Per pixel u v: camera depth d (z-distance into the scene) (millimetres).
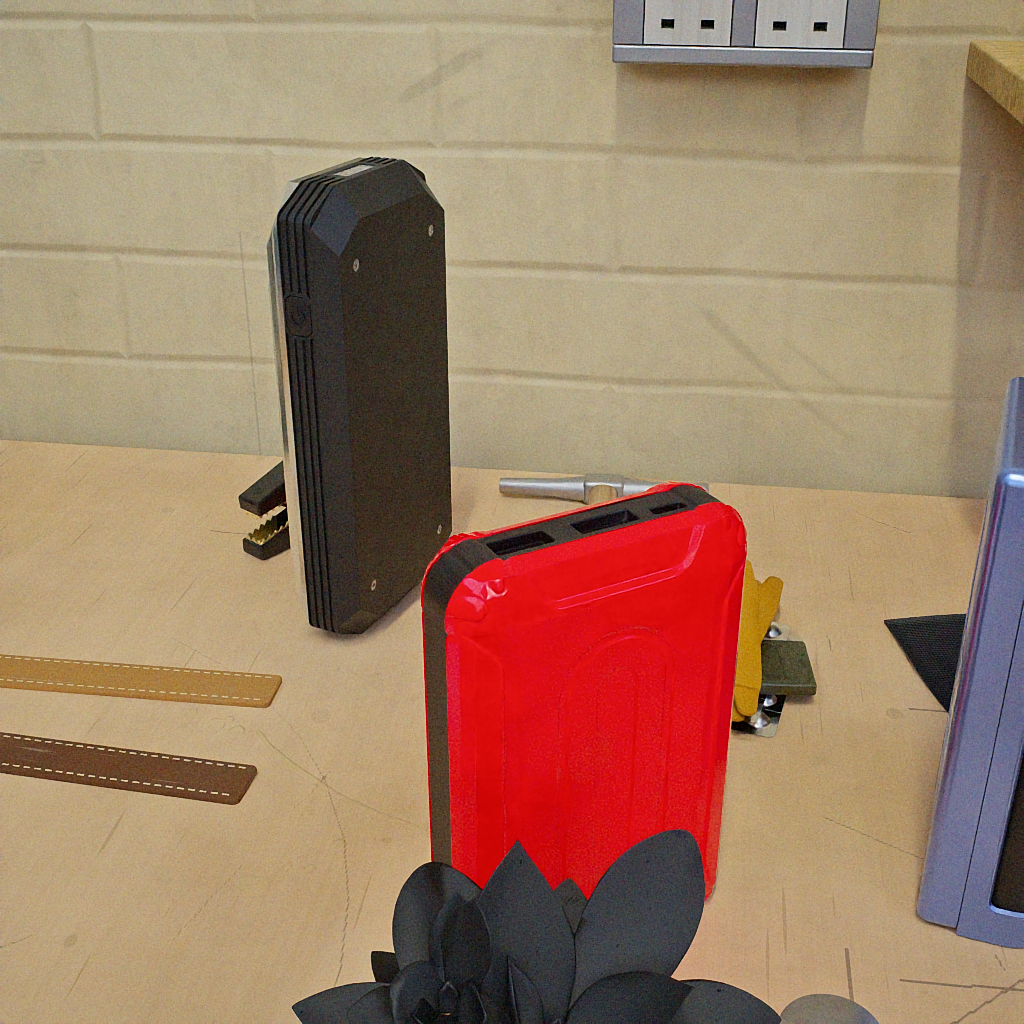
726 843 536
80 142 854
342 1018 335
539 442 903
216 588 724
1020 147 772
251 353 904
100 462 875
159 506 816
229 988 467
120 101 838
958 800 464
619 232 830
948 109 769
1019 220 791
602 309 854
